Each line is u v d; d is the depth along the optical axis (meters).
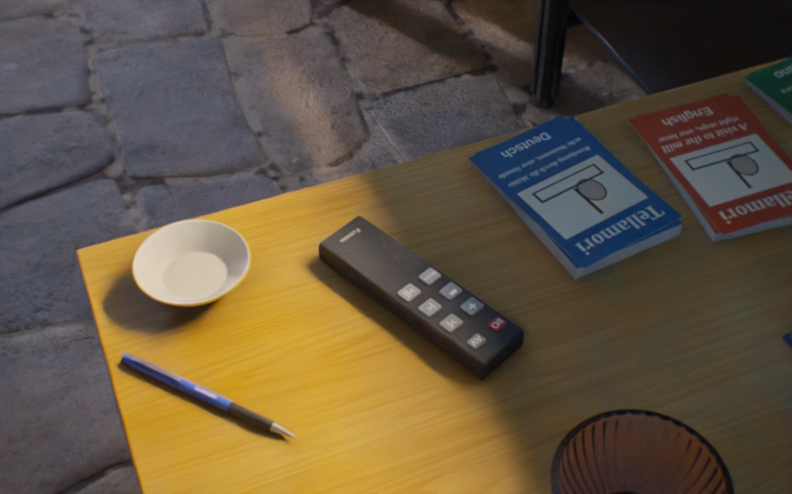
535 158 0.952
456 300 0.837
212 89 2.243
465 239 0.906
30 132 2.160
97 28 2.391
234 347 0.833
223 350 0.831
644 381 0.807
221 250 0.884
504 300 0.861
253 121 2.180
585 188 0.927
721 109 1.000
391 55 2.317
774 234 0.907
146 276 0.858
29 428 1.689
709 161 0.953
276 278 0.879
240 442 0.775
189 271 0.875
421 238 0.908
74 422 1.695
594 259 0.872
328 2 2.449
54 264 1.922
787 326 0.841
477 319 0.825
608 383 0.806
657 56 1.920
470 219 0.922
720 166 0.948
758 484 0.748
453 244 0.903
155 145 2.128
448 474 0.756
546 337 0.836
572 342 0.833
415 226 0.917
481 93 2.225
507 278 0.877
